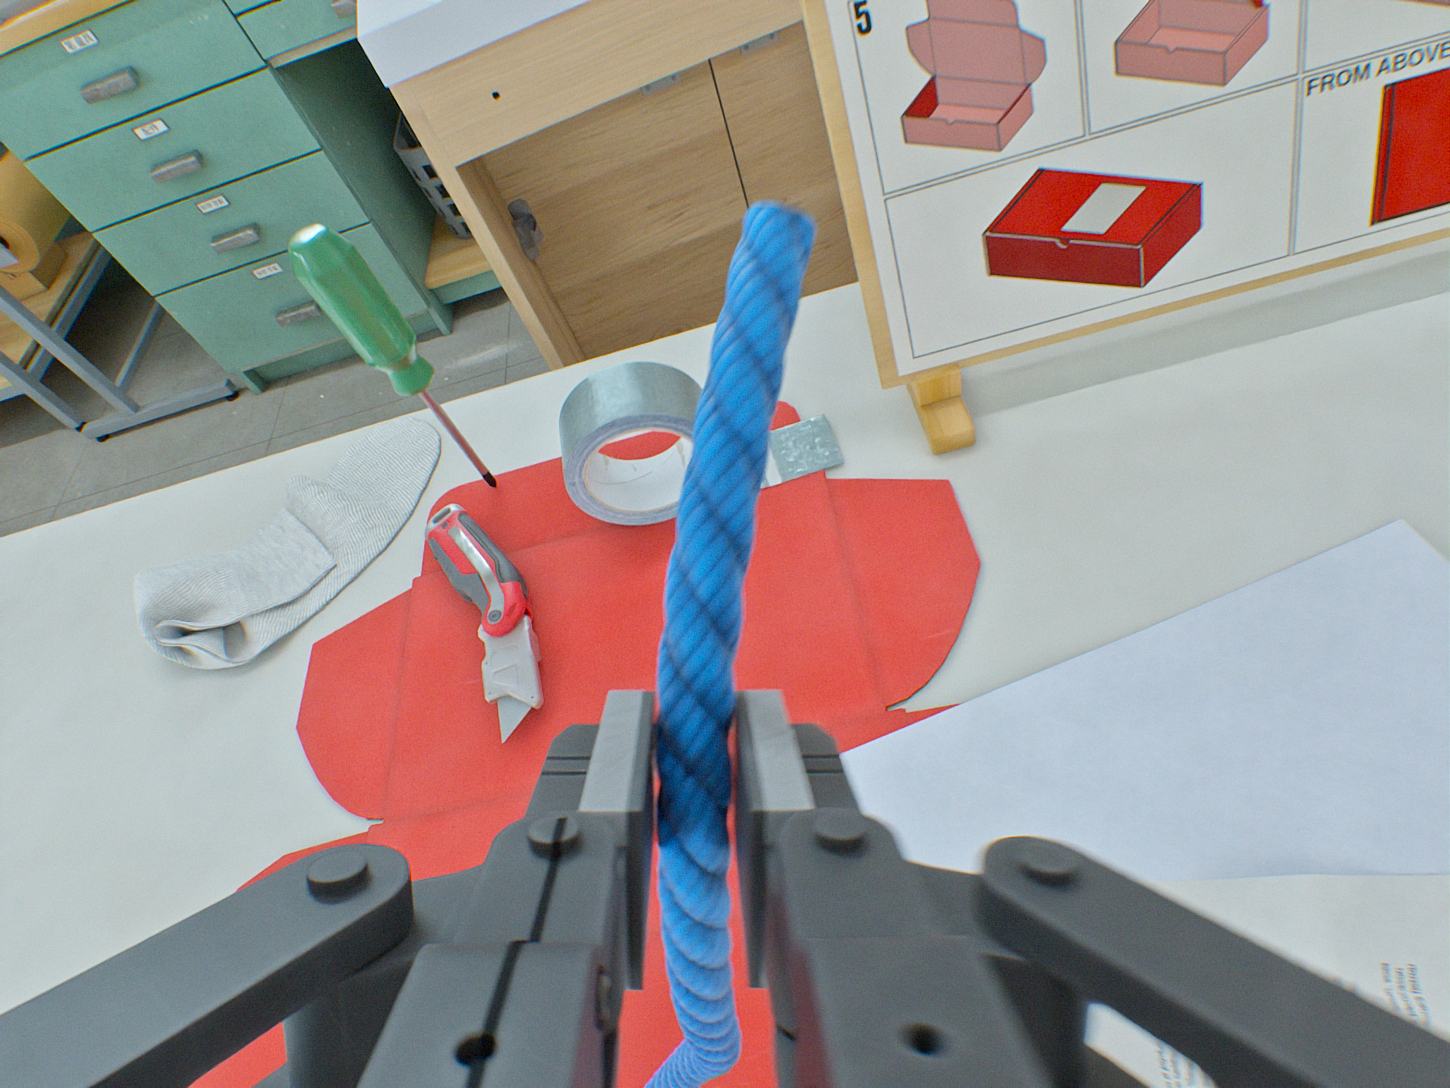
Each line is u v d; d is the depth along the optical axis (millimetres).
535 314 841
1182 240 412
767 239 116
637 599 445
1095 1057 77
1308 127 385
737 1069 306
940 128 383
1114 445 428
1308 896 285
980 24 362
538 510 502
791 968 67
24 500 2022
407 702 444
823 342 529
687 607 108
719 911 120
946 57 368
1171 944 64
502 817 390
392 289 1816
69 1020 55
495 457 545
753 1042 310
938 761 354
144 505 616
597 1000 59
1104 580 386
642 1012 326
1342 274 455
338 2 1348
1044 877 72
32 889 438
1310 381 420
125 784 464
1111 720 346
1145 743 337
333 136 1611
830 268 1198
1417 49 369
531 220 1015
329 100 1631
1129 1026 277
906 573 412
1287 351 434
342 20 1390
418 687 448
